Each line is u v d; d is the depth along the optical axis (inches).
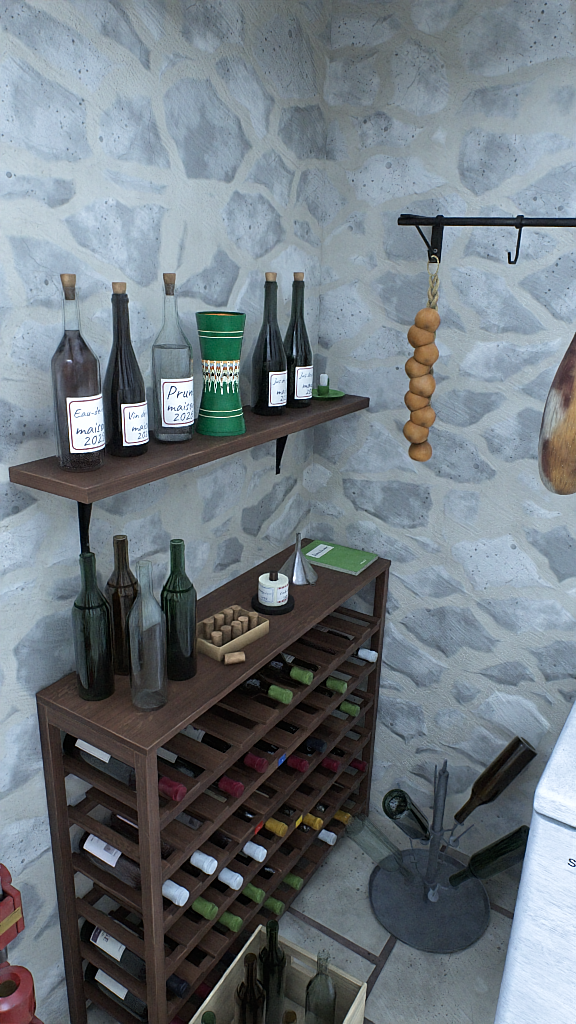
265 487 78.82
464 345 72.93
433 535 80.69
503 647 79.81
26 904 60.38
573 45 60.91
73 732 54.72
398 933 79.34
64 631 57.55
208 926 64.18
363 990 65.53
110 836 58.88
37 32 44.86
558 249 65.83
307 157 72.54
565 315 67.04
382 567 81.12
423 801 91.81
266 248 69.86
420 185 70.93
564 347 67.85
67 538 55.75
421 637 85.23
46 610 55.46
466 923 80.81
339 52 71.64
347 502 85.65
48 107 46.60
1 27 42.84
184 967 65.18
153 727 52.63
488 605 79.40
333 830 88.27
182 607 70.40
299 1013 70.49
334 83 72.76
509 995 60.90
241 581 76.42
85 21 47.60
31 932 61.63
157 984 58.44
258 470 76.90
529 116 64.15
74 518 55.94
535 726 80.35
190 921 63.66
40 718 56.72
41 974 63.89
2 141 44.40
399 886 85.27
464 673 83.41
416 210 71.81
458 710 85.24
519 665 79.36
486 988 73.92
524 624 77.71
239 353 59.10
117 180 52.63
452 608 81.93
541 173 64.88
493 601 78.94
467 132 67.28
